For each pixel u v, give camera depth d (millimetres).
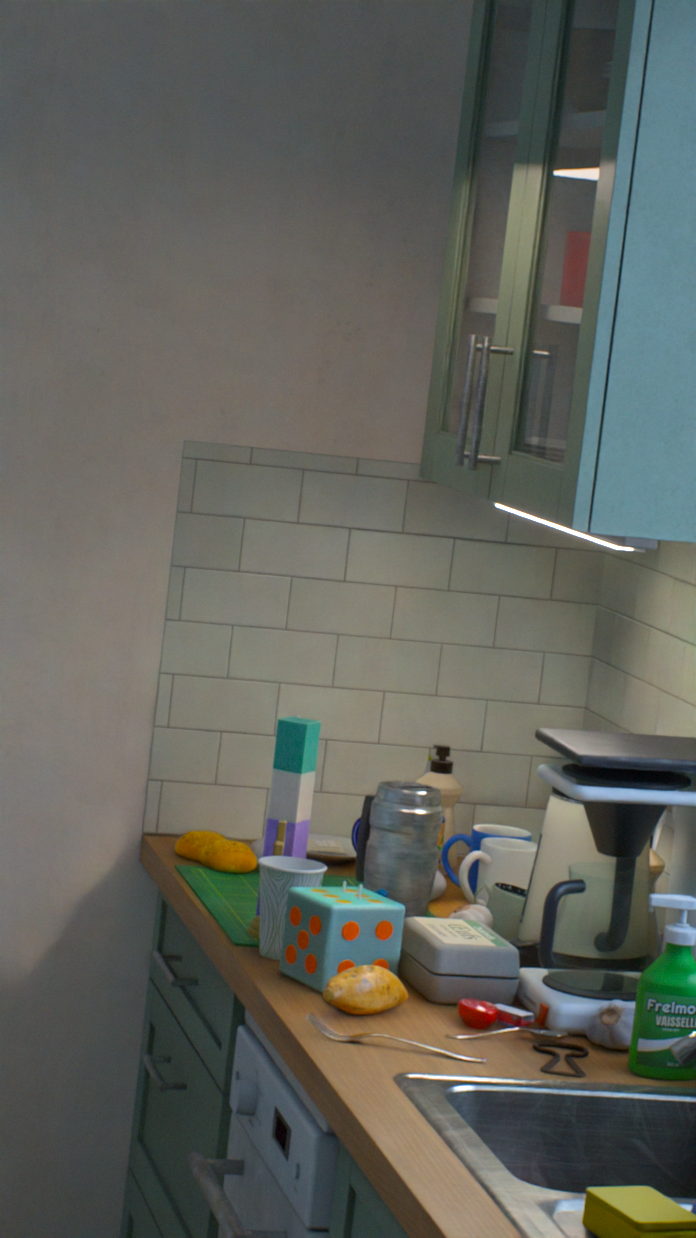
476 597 4327
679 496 3307
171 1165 4035
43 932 4256
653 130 3250
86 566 4205
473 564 4320
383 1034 3214
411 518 4292
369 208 4229
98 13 4115
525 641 4351
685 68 3249
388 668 4312
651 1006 3197
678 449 3300
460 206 3872
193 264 4185
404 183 4235
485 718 4354
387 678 4314
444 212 4253
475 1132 3088
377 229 4235
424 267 4257
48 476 4178
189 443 4209
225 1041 3720
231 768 4280
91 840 4255
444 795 4183
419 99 4225
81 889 4261
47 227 4135
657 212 3262
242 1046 3513
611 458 3285
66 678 4219
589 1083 3143
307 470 4252
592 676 4361
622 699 4219
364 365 4255
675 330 3283
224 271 4196
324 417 4252
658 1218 2601
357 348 4250
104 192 4146
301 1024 3270
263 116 4181
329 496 4262
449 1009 3416
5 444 4160
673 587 4054
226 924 3713
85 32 4114
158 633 4239
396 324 4258
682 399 3294
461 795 4208
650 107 3246
